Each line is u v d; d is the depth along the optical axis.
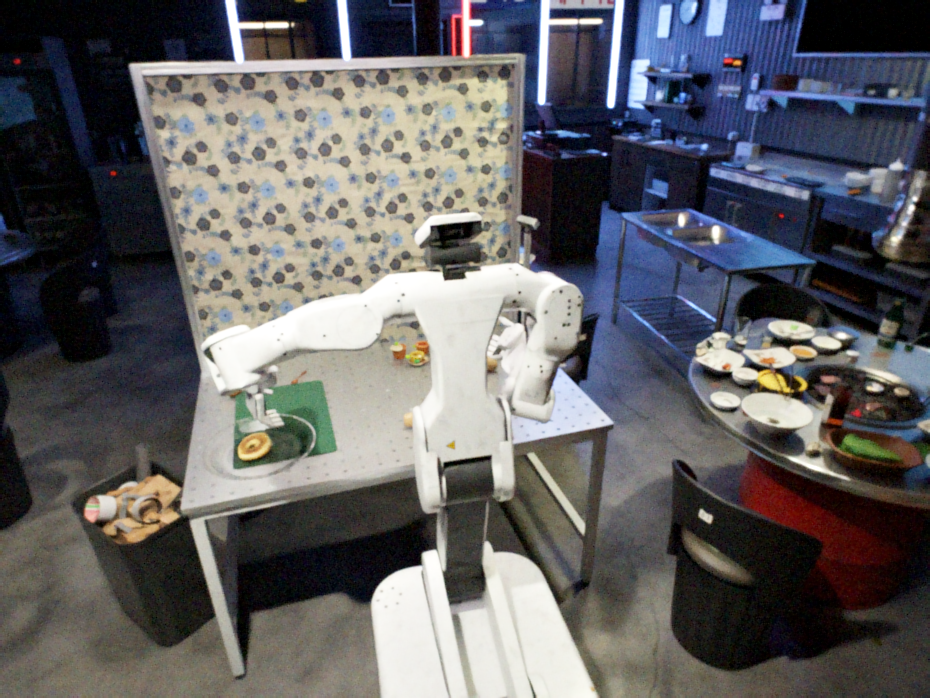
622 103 7.295
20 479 2.611
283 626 2.100
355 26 6.137
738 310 2.948
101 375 3.793
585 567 2.185
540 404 1.440
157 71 1.834
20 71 5.037
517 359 1.686
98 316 3.949
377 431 1.898
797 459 1.742
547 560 2.345
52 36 5.487
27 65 5.037
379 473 1.727
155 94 1.883
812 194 4.289
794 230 4.495
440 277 1.271
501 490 1.434
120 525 1.876
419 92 2.105
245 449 1.774
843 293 4.267
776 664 1.932
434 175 2.244
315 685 1.901
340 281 2.312
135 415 3.360
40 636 2.084
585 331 2.692
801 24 4.778
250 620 2.125
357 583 2.263
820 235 4.470
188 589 2.000
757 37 5.309
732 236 3.646
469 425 1.372
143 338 4.280
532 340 1.380
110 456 3.019
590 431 1.896
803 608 2.121
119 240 5.816
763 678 1.891
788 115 5.114
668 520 2.529
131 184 5.642
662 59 6.577
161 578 1.895
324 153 2.100
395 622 1.655
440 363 1.309
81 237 4.617
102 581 2.298
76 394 3.585
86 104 5.774
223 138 1.989
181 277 2.109
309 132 2.057
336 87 2.023
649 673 1.914
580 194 5.454
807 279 3.103
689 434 3.084
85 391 3.615
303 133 2.053
